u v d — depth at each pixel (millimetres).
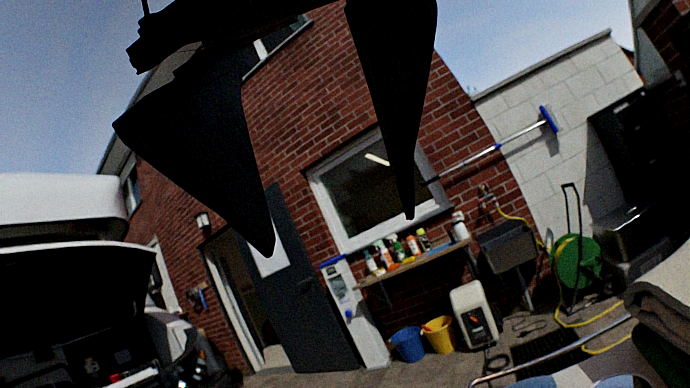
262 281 2986
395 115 73
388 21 56
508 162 1948
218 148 95
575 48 1532
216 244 5202
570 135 1689
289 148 2841
